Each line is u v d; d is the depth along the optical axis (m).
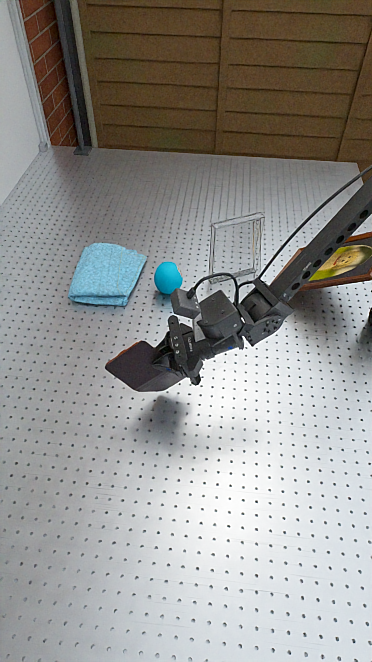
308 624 0.698
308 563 0.758
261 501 0.829
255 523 0.802
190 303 0.721
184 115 2.288
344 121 2.220
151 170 1.665
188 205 1.505
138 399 0.978
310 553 0.768
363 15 1.896
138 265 1.259
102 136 2.400
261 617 0.704
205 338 0.802
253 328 0.786
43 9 1.860
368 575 0.746
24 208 1.485
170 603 0.716
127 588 0.730
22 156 1.618
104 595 0.723
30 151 1.679
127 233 1.395
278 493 0.839
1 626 0.693
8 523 0.798
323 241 0.757
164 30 2.016
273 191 1.570
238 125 2.291
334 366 1.045
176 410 0.960
